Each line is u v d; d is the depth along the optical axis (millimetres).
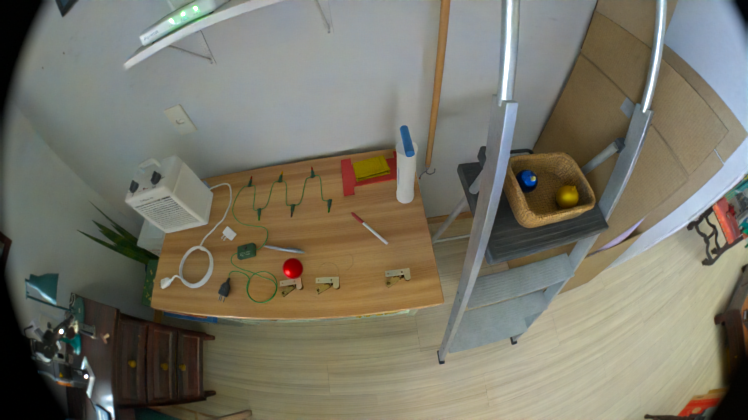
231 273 613
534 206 518
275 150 819
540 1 458
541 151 897
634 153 379
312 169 810
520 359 987
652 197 396
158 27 250
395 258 636
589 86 566
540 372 926
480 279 646
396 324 1153
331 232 685
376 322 1163
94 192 743
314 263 634
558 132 770
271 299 575
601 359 881
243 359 1020
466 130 863
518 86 707
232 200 761
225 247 661
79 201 624
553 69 647
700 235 1046
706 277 906
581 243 593
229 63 518
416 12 497
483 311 783
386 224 694
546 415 774
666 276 1052
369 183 772
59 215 472
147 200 512
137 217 1022
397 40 557
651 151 386
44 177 378
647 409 554
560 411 767
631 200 472
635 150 374
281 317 549
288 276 574
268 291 588
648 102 312
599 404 719
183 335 822
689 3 244
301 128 758
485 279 644
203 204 684
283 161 873
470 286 562
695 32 281
